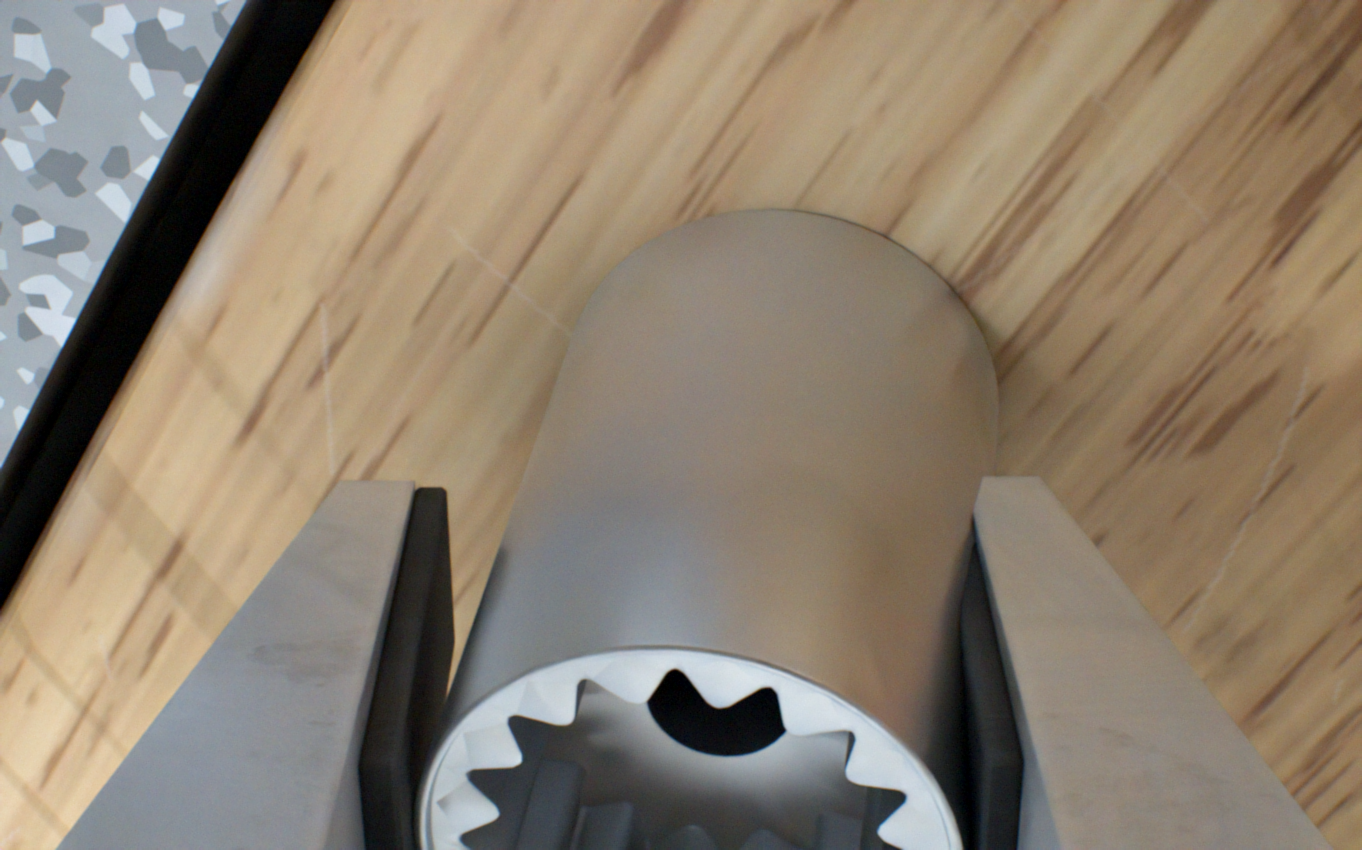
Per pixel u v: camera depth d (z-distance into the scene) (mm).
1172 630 178
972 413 157
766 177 163
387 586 141
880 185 162
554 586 132
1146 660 131
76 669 195
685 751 147
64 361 191
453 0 159
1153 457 170
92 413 318
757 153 162
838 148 161
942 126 159
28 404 182
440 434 178
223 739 124
